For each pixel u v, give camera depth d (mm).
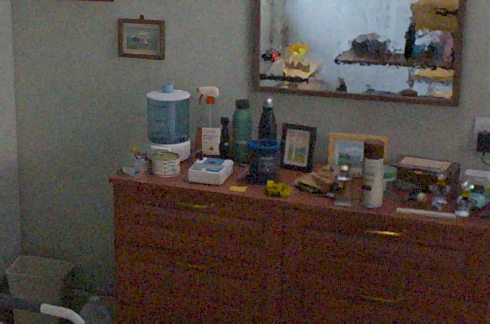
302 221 3120
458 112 3231
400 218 2941
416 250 2953
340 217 3051
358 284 3070
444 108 3252
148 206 3413
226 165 3359
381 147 2982
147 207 3415
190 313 3416
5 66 4064
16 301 2485
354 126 3424
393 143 3366
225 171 3328
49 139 4114
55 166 4129
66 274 3988
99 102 3944
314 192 3191
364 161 3014
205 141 3592
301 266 3157
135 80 3835
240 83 3609
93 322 3781
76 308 4227
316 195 3151
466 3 3142
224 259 3297
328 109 3458
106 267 4112
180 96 3528
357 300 3092
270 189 3175
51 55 4013
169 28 3708
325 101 3457
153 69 3783
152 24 3733
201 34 3645
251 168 3307
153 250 3436
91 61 3920
